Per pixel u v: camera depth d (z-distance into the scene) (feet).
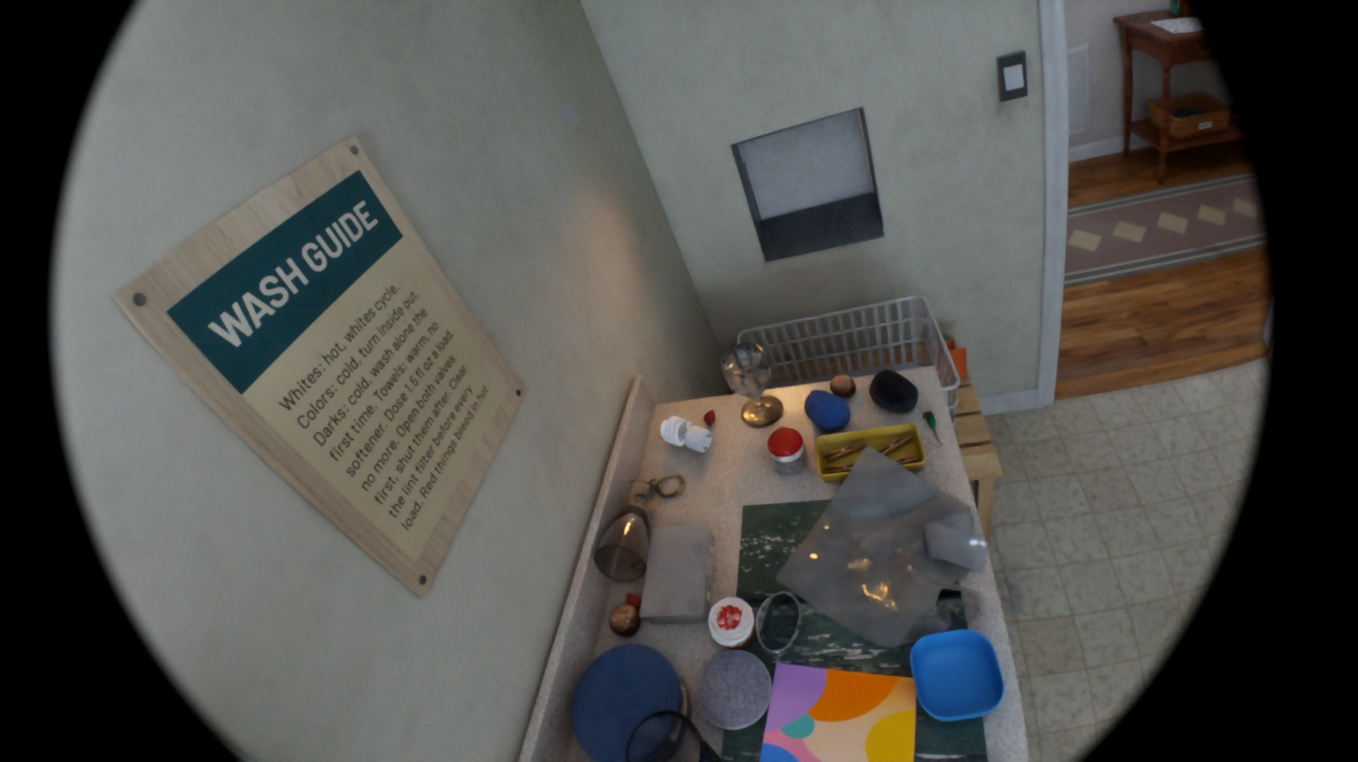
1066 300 7.015
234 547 1.288
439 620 1.884
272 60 1.639
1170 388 5.362
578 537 2.854
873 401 3.218
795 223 5.388
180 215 1.309
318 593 1.482
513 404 2.519
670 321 4.883
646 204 4.864
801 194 5.363
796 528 2.741
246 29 1.552
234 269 1.417
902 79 4.204
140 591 1.023
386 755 1.526
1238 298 5.743
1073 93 8.858
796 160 5.161
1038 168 4.397
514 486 2.449
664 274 4.970
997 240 4.874
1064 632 4.082
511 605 2.261
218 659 1.157
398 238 2.040
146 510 1.099
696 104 4.641
